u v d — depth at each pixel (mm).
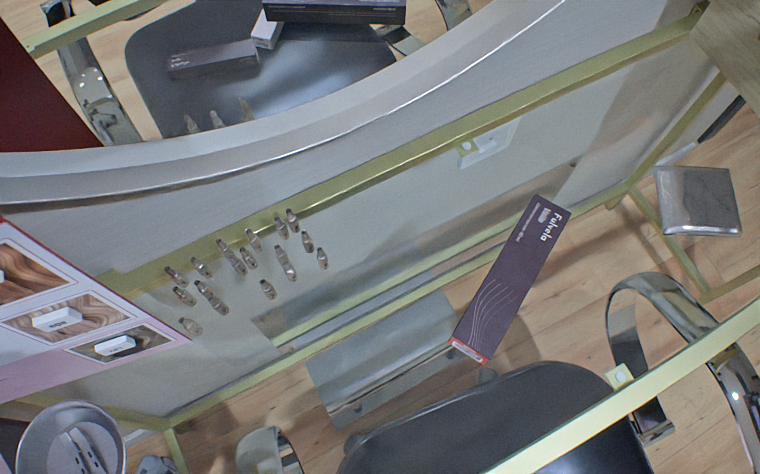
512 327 1316
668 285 701
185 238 573
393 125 582
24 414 770
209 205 540
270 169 538
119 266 556
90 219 466
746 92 599
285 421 1236
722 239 1402
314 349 1163
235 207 568
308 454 1211
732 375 607
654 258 1382
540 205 523
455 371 1278
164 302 682
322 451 1213
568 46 623
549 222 516
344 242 808
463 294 1346
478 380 1232
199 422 1235
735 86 610
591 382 830
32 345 385
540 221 517
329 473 1197
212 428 1231
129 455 1207
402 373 1060
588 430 475
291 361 1153
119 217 485
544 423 801
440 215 920
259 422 1236
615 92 824
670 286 699
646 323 1320
